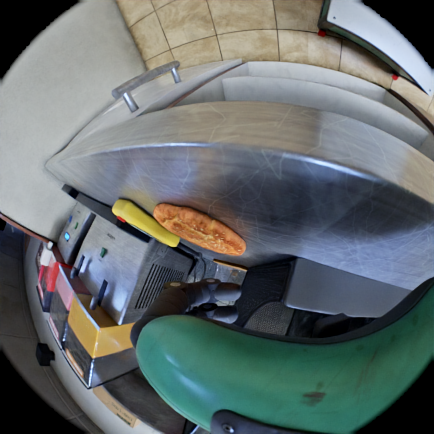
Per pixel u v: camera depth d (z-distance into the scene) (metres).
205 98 0.283
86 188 0.230
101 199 0.264
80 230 0.435
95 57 0.291
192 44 0.442
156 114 0.070
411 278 0.055
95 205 0.304
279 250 0.112
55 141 0.354
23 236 1.848
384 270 0.067
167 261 0.433
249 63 0.433
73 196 0.387
